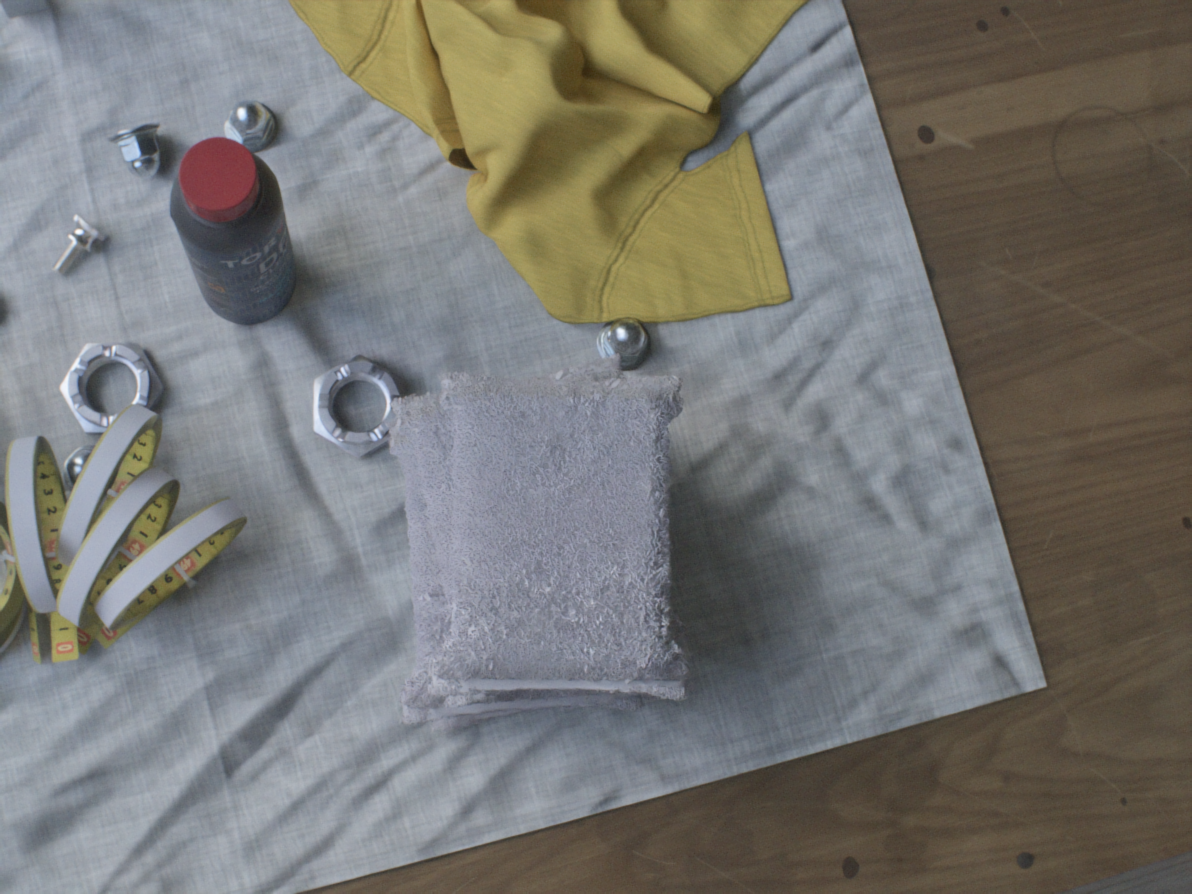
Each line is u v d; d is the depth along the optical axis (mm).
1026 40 1053
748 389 1005
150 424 918
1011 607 998
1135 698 998
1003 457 1013
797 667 984
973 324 1024
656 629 865
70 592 886
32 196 990
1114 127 1049
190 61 1009
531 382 890
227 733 954
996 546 1003
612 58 1001
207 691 957
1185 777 994
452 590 896
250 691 959
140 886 938
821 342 1012
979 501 1006
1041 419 1018
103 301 984
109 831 941
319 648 965
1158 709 998
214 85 1008
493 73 980
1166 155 1049
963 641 993
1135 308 1033
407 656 968
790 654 984
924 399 1012
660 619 869
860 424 1007
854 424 1007
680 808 969
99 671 954
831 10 1044
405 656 968
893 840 976
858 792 978
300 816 951
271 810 950
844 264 1020
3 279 981
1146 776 992
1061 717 993
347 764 957
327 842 950
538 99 964
